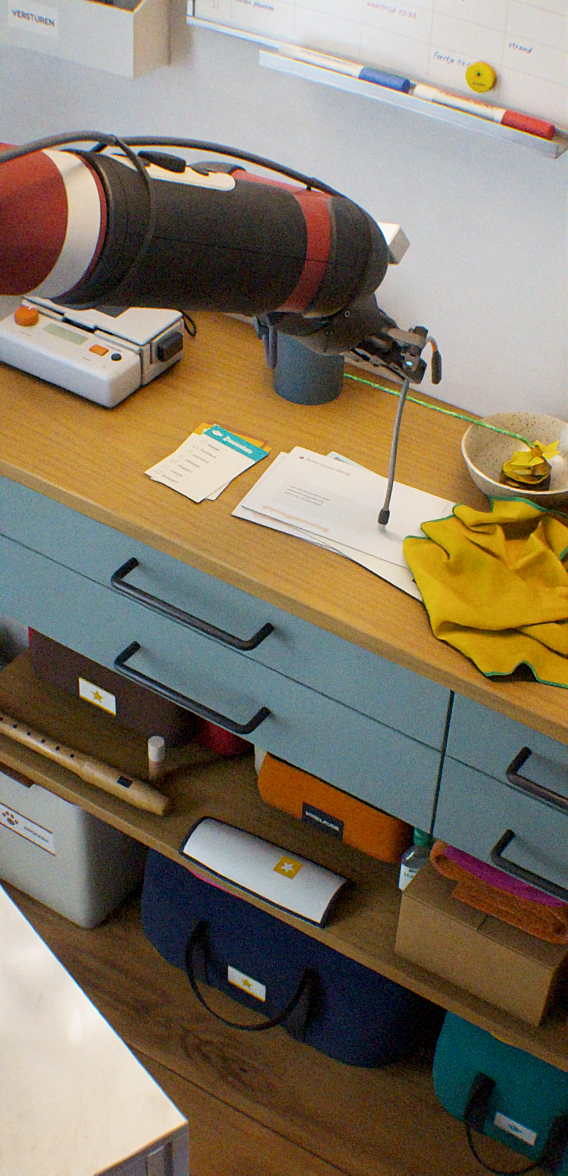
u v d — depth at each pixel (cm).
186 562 159.0
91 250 96.8
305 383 173.5
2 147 93.1
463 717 153.0
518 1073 191.8
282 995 205.4
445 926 179.4
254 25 162.2
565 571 154.7
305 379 173.2
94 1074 132.0
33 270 94.9
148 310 177.0
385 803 166.1
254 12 161.3
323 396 175.0
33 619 183.1
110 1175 126.6
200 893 208.4
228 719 166.9
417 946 184.3
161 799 199.2
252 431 171.6
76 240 95.7
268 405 175.0
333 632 152.7
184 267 102.6
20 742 207.1
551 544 158.3
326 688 161.6
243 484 165.1
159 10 166.6
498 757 153.3
